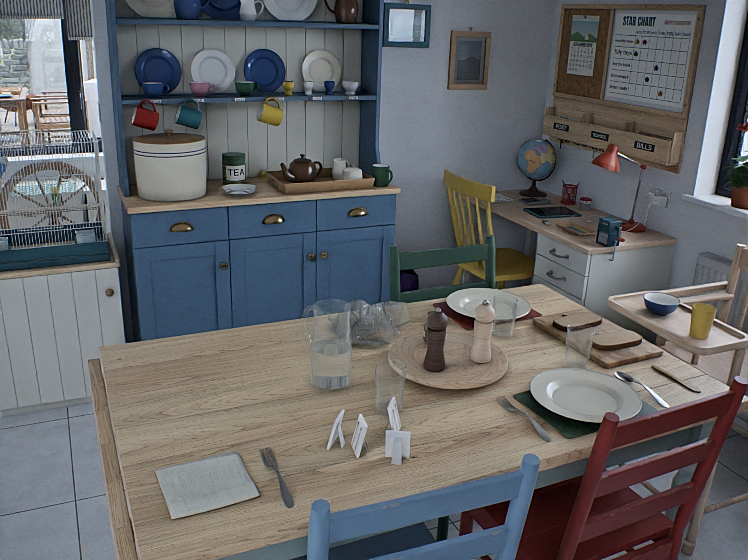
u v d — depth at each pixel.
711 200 3.059
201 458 1.457
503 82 3.844
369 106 3.409
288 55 3.274
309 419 1.618
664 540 1.733
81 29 4.996
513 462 1.482
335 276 3.306
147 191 2.887
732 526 2.439
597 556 1.652
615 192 3.585
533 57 3.872
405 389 1.766
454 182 3.505
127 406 1.639
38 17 4.850
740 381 1.515
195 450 1.483
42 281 2.787
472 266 3.629
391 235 3.351
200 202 2.905
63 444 2.782
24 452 2.717
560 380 1.794
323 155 3.516
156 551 1.193
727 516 2.491
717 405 1.510
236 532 1.249
